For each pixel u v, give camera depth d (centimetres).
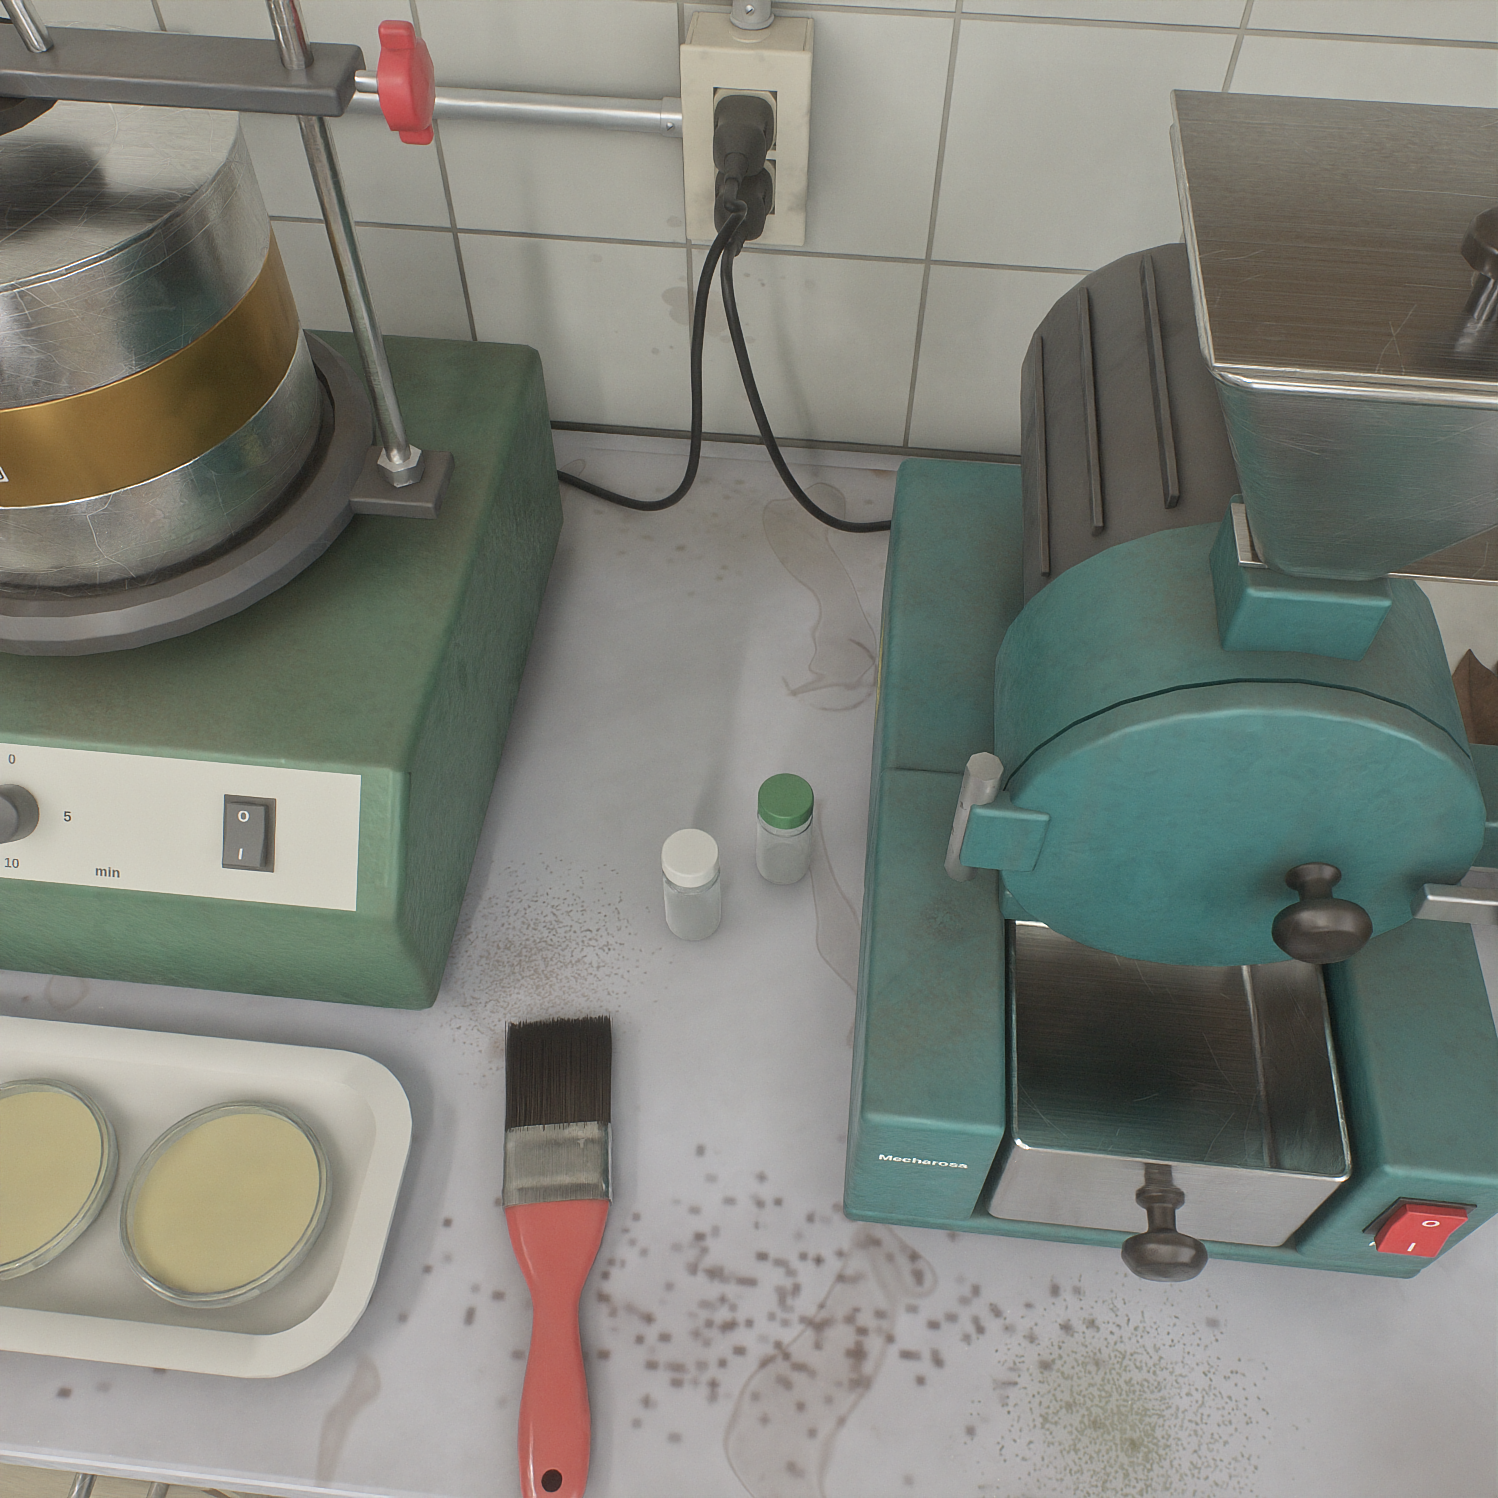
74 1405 60.4
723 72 73.5
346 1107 67.2
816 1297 63.3
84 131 56.8
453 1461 59.2
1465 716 82.9
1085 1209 60.2
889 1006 57.3
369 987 67.9
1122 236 83.5
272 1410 60.3
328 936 64.0
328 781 61.6
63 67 51.7
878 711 74.8
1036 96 77.3
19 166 55.2
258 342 60.8
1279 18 72.7
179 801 62.2
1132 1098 65.5
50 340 52.9
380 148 84.0
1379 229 36.8
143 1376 61.1
